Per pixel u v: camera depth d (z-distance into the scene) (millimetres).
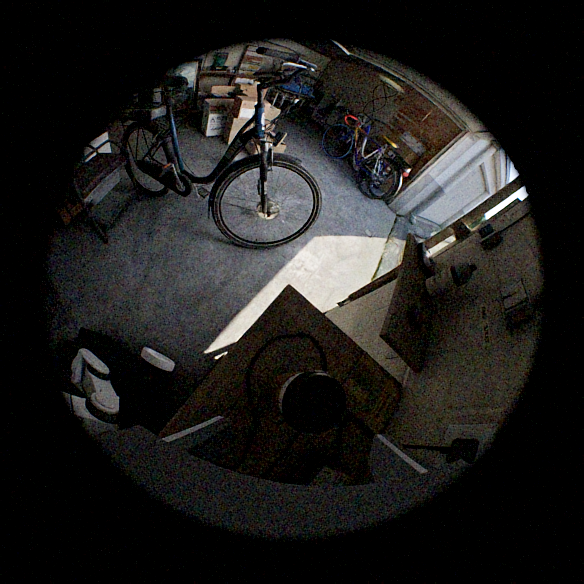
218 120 1520
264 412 211
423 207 2388
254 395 216
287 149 2135
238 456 171
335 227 1777
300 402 138
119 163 623
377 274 1779
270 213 1021
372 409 264
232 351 228
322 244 1607
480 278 280
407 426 227
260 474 167
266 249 1359
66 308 556
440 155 1524
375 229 2104
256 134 623
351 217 1977
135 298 862
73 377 315
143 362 629
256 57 1769
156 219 1081
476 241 345
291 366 251
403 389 308
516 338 127
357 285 1593
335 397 150
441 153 1442
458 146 1190
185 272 1059
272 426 206
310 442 213
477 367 181
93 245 782
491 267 255
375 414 262
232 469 158
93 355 463
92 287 719
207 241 1195
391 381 308
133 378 581
